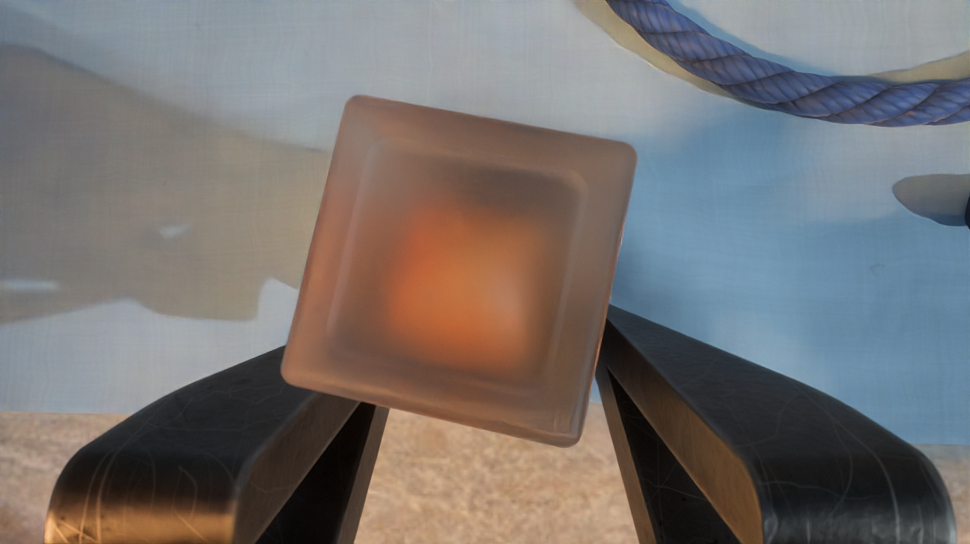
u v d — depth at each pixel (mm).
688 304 185
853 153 192
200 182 209
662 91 199
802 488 70
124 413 204
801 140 194
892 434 78
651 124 198
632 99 200
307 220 199
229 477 72
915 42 194
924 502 70
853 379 186
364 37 209
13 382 208
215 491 71
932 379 184
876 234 189
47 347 208
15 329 210
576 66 202
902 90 182
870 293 188
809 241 190
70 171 214
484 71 205
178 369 203
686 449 90
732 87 191
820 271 189
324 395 95
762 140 195
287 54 211
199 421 82
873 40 195
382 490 195
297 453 86
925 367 184
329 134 204
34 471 205
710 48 187
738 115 196
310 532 107
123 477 72
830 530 69
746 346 185
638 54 201
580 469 191
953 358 184
